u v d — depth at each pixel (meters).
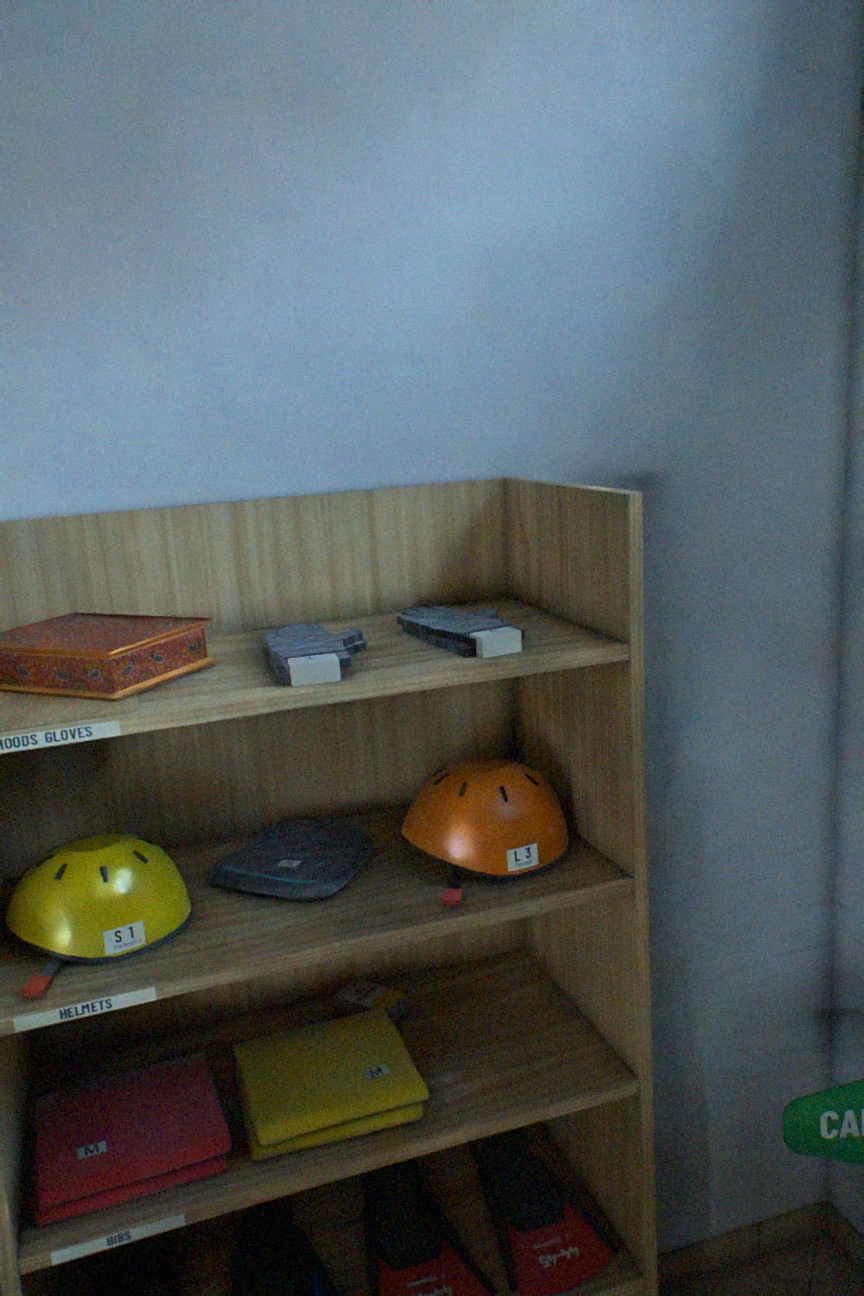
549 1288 1.615
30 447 1.515
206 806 1.696
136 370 1.538
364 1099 1.469
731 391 1.851
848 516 1.967
